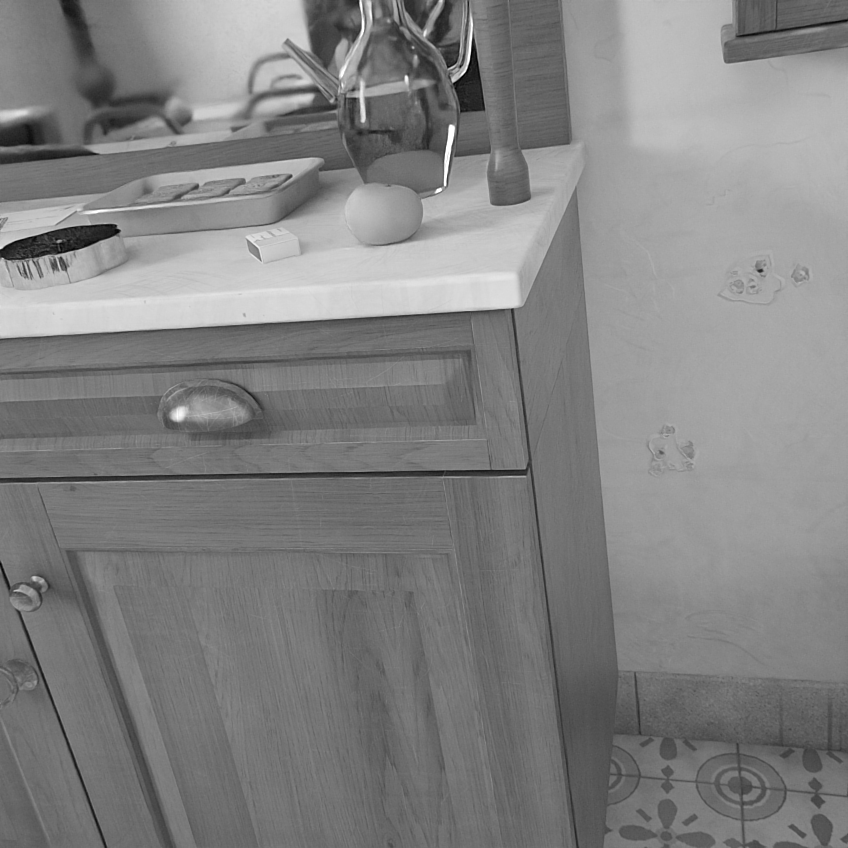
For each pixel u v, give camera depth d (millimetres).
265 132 1221
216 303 809
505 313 768
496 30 864
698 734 1515
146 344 862
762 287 1205
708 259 1208
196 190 1092
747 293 1213
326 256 859
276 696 1014
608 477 1373
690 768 1475
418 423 839
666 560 1409
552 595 924
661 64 1125
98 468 937
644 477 1359
